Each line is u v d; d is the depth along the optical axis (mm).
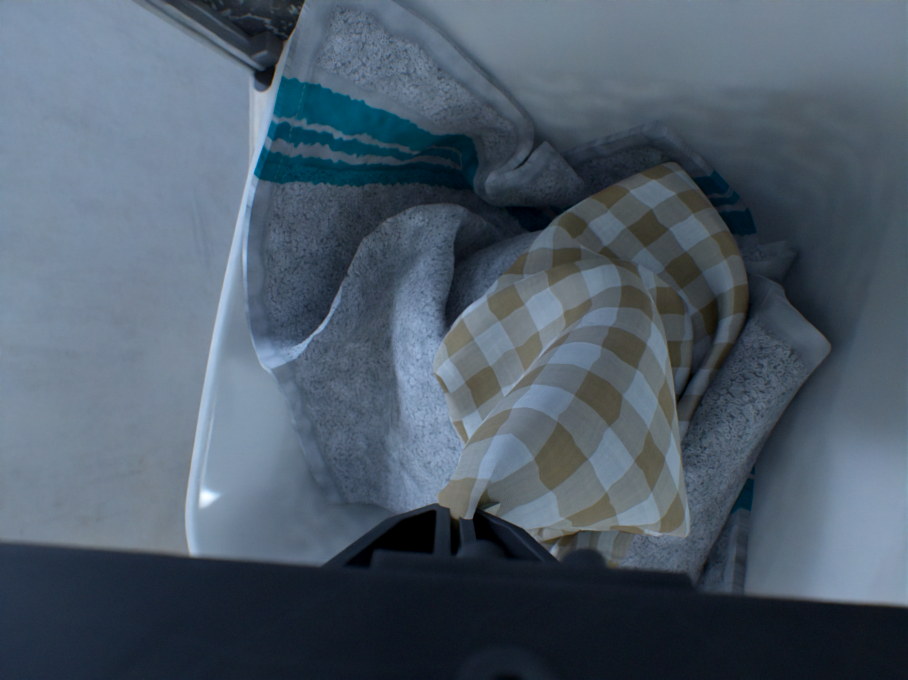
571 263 176
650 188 208
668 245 208
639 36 175
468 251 279
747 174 229
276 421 266
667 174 211
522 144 251
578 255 202
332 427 290
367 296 246
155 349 975
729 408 175
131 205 935
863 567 134
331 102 206
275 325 243
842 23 142
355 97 211
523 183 246
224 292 233
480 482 91
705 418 181
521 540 80
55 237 820
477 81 219
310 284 255
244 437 254
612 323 143
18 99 775
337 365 280
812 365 168
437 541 72
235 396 246
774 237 245
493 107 238
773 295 176
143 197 956
